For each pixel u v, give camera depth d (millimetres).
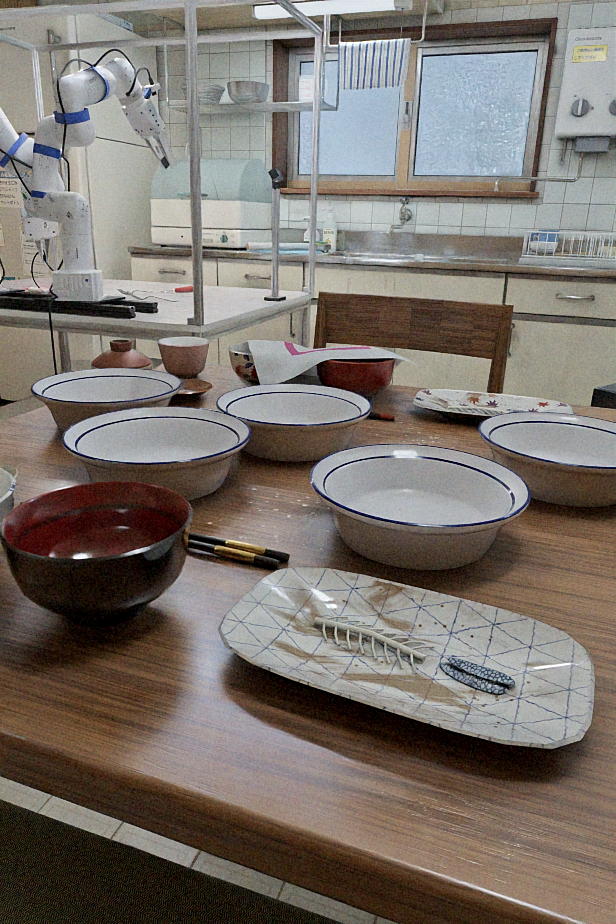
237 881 1037
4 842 588
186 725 343
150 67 3257
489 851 279
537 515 604
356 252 3187
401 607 433
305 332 2573
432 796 305
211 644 409
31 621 426
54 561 370
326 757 326
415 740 338
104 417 692
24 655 393
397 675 376
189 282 2999
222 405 758
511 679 367
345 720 350
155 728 341
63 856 577
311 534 555
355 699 339
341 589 449
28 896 542
